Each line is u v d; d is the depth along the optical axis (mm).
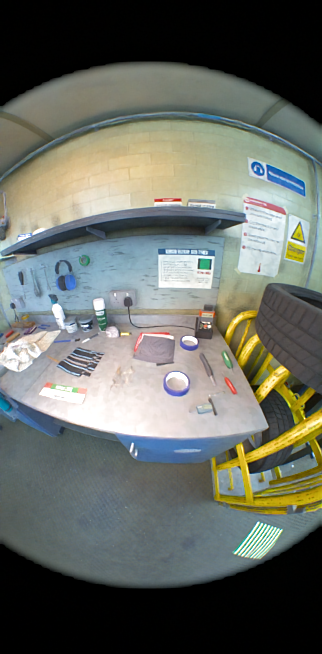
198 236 569
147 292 749
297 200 348
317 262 486
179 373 464
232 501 309
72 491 507
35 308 890
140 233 607
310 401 862
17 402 563
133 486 599
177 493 542
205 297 725
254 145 248
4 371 450
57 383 447
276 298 336
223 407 350
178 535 268
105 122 244
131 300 726
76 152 364
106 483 605
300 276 567
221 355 559
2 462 496
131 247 632
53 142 279
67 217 572
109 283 743
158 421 336
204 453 446
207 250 597
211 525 292
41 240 482
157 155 385
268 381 396
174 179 449
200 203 398
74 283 720
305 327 227
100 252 656
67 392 414
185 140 320
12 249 482
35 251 668
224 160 351
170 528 321
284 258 542
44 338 725
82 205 539
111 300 751
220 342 643
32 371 490
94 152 375
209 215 376
